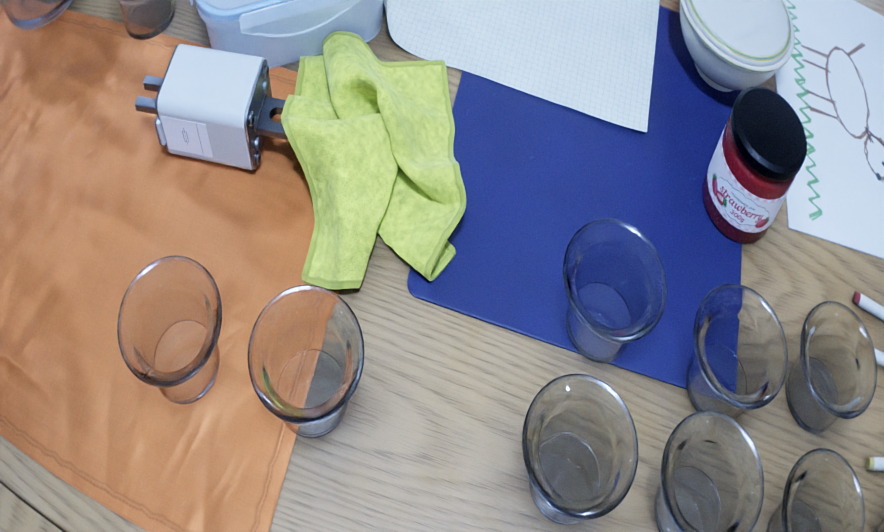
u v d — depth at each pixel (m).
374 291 0.533
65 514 0.440
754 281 0.560
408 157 0.557
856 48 0.693
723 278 0.557
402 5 0.654
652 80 0.638
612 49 0.649
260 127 0.547
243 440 0.477
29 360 0.483
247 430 0.481
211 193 0.557
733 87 0.607
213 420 0.481
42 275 0.514
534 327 0.528
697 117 0.625
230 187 0.560
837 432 0.508
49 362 0.485
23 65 0.602
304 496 0.466
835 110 0.649
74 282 0.514
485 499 0.475
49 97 0.587
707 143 0.614
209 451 0.472
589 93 0.624
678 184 0.592
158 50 0.615
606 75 0.635
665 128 0.616
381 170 0.547
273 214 0.553
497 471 0.483
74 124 0.576
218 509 0.456
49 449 0.457
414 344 0.518
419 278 0.538
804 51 0.679
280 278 0.530
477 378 0.511
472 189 0.574
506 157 0.590
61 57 0.607
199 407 0.484
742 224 0.553
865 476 0.493
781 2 0.608
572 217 0.570
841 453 0.501
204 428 0.478
